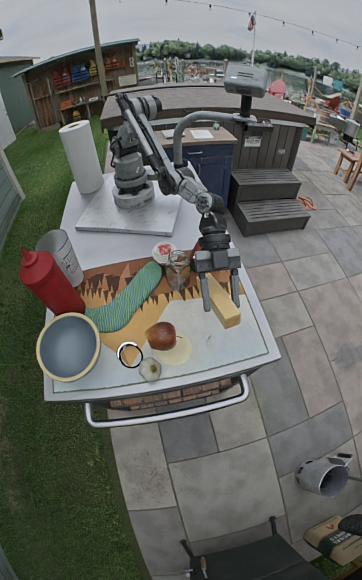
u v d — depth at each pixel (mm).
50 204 2320
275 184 1762
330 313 1447
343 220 2054
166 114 1428
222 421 1104
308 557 419
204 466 956
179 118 1482
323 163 2883
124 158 587
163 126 1529
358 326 1364
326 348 1301
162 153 408
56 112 4304
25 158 3461
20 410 1077
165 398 762
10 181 2121
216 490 863
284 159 1952
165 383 430
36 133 4500
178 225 685
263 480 871
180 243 642
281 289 1583
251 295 540
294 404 1120
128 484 889
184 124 523
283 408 1115
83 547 561
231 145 1439
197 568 382
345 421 996
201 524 729
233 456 980
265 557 363
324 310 1464
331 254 1771
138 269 593
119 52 3406
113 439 1048
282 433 1027
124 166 602
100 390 420
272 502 773
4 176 1974
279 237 1887
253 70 319
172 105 1460
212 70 8192
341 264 1704
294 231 1933
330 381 1168
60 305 434
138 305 525
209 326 498
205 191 376
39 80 3357
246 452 987
